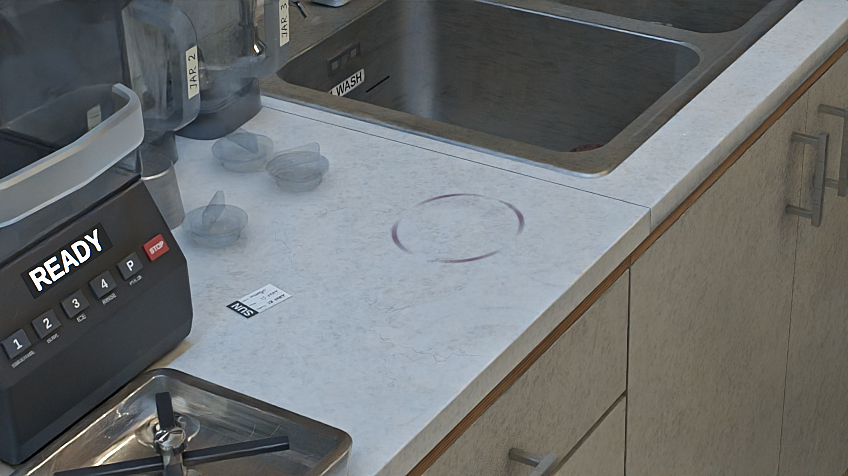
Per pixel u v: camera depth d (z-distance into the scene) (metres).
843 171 2.103
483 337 1.488
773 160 1.993
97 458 1.350
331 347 1.484
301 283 1.574
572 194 1.695
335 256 1.612
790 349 2.228
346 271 1.588
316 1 2.116
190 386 1.386
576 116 2.108
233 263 1.608
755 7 2.289
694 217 1.827
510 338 1.485
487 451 1.541
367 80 2.130
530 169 1.742
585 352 1.671
